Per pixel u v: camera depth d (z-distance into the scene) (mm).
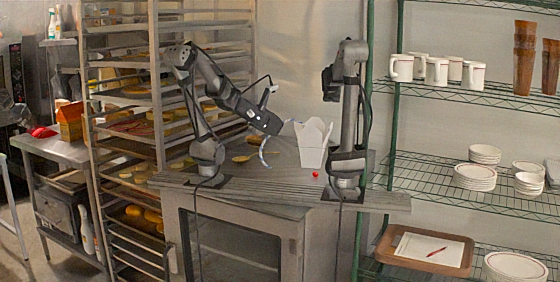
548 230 1600
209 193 1398
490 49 1567
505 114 1602
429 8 1654
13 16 3406
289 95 2114
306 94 2065
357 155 1273
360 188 1370
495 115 1626
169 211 1537
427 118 1789
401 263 1586
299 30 1992
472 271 1842
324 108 2035
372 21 1341
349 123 1236
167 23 1544
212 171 1411
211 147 1372
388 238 1778
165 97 1772
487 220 1750
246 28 2139
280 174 1598
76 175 2511
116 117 2233
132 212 1982
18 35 3413
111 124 1916
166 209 1543
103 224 1973
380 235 1927
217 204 1402
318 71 2000
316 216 1367
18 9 3327
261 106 1508
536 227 1630
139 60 1676
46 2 3038
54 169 3558
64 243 2310
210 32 2261
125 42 2630
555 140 1506
